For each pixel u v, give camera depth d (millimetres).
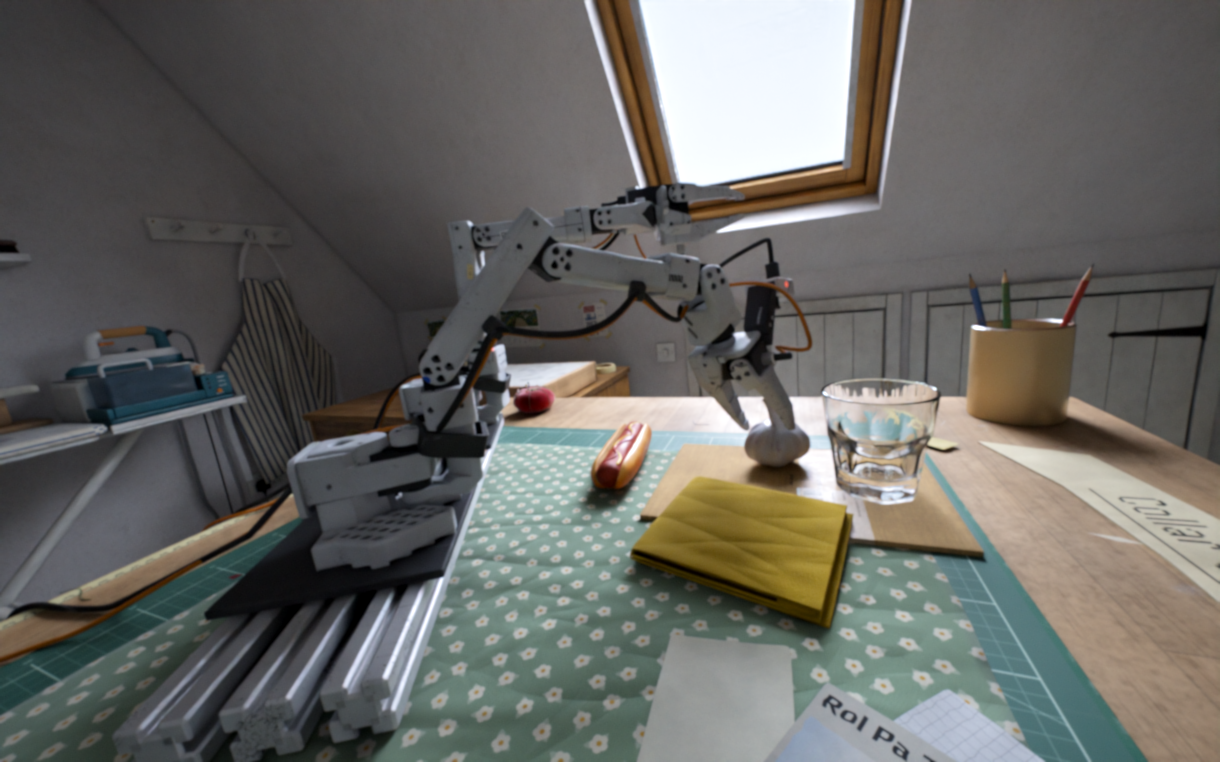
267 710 198
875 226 1517
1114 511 322
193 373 1462
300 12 1364
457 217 1888
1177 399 1400
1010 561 285
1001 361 493
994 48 1085
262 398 1883
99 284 1478
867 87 1303
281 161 1850
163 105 1639
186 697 206
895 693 203
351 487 301
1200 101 1081
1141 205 1290
